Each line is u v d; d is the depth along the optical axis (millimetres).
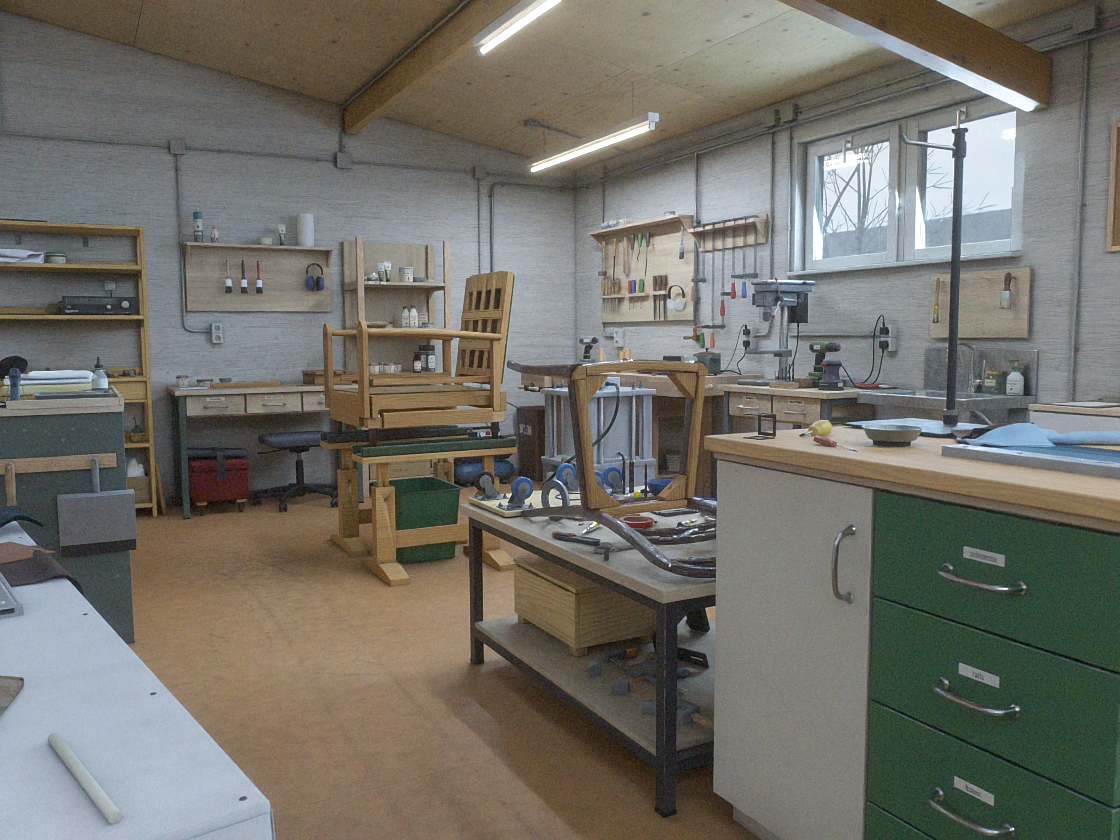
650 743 2141
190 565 4435
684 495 2601
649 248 6344
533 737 2513
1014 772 1368
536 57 4991
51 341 5636
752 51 4523
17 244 5504
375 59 5362
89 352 5741
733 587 1945
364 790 2223
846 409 4322
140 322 5807
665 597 2013
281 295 6243
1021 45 3627
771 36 4322
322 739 2507
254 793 786
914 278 4399
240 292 6114
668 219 5951
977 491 1369
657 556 2121
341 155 6347
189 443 6066
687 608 2072
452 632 3411
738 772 1960
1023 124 3913
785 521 1791
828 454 1644
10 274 5503
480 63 5197
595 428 4366
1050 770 1316
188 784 802
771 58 4576
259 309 6182
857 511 1623
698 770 2316
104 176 5701
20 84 5448
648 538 2250
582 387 2405
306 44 5267
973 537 1413
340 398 4456
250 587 4039
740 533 1916
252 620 3567
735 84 4988
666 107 5509
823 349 4492
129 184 5771
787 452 1733
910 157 4447
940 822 1494
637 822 2070
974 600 1417
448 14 4576
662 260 6212
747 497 1890
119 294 5795
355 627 3475
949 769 1473
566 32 4601
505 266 7053
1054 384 3793
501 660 3113
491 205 6921
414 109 6235
